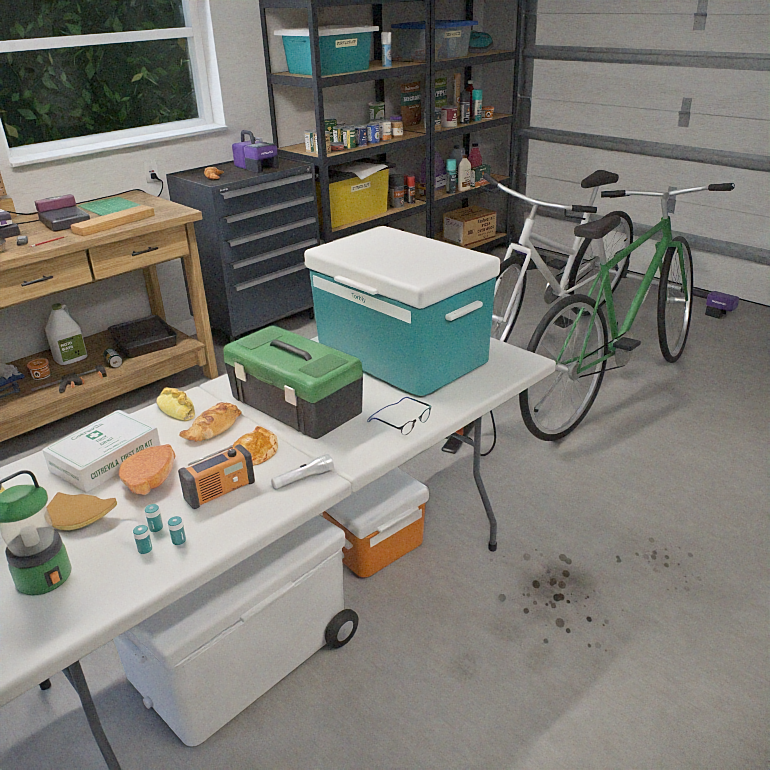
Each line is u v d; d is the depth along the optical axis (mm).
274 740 2031
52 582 1526
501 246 5685
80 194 3686
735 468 3065
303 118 4479
